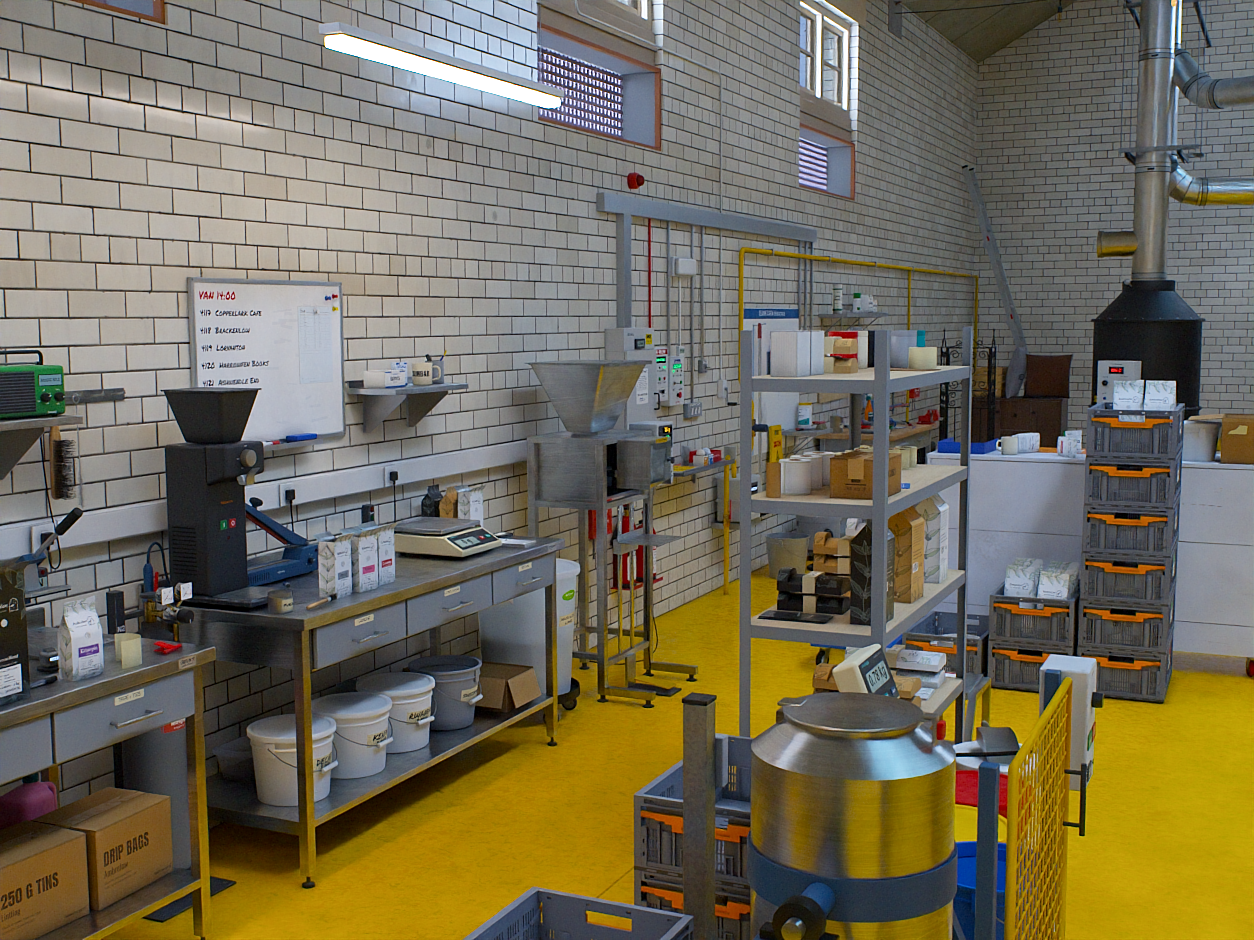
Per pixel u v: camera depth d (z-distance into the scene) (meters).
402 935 4.285
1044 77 16.432
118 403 4.695
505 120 6.892
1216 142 15.734
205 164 5.020
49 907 3.798
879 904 2.648
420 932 4.306
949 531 7.795
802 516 10.780
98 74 4.559
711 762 3.328
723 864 3.617
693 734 3.305
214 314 5.073
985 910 2.377
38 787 4.222
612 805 5.417
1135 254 13.096
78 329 4.527
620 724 6.494
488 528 6.906
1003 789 4.517
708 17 9.166
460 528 5.738
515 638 6.392
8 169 4.257
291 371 5.476
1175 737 6.245
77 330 4.524
